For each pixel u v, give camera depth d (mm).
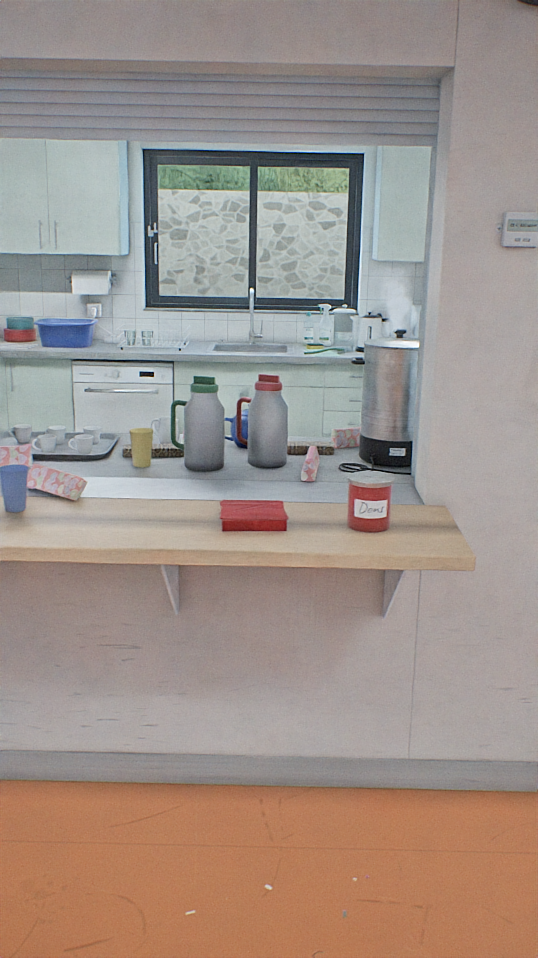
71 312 6043
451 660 2747
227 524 2349
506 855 2559
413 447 2876
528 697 2777
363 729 2811
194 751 2836
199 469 2910
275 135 2624
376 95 2560
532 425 2556
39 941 2221
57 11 2290
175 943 2223
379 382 2950
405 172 5473
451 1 2276
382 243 5583
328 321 5911
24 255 5949
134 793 2802
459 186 2391
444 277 2452
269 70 2431
